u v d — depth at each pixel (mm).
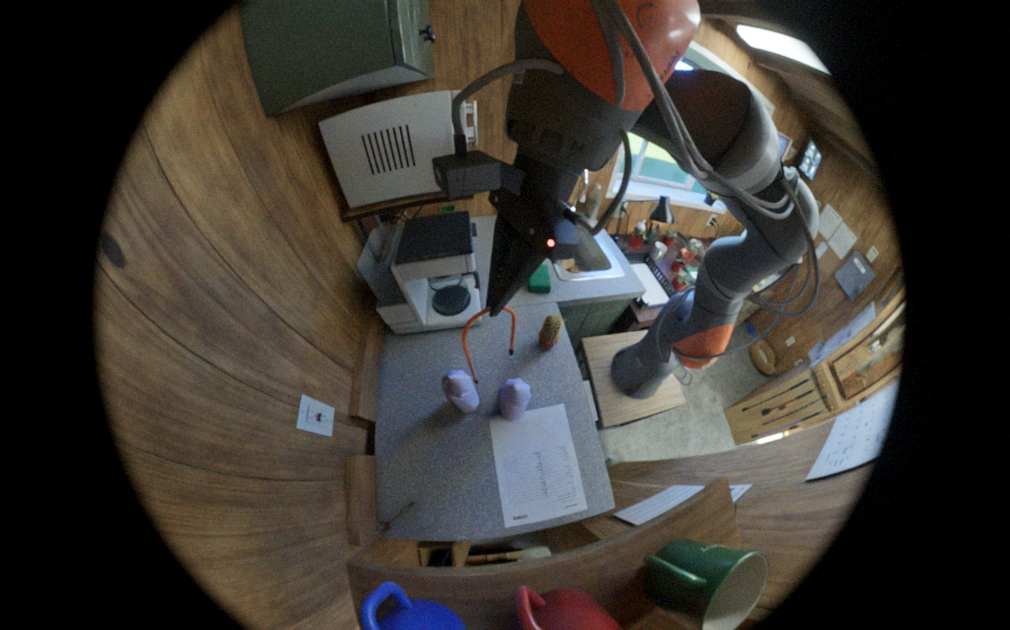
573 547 467
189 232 114
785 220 149
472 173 137
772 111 436
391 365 651
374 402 570
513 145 845
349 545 281
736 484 242
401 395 596
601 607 74
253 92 139
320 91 216
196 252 130
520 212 193
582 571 116
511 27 425
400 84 552
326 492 302
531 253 203
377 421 546
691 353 451
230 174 163
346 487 363
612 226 1287
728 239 303
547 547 878
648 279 1068
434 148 447
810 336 930
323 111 363
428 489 448
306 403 333
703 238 1388
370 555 322
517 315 758
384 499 421
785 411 677
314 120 339
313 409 345
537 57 89
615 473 896
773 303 226
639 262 1156
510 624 83
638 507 386
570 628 53
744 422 1013
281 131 248
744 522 127
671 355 608
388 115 356
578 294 810
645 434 1249
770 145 86
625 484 650
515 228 207
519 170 158
